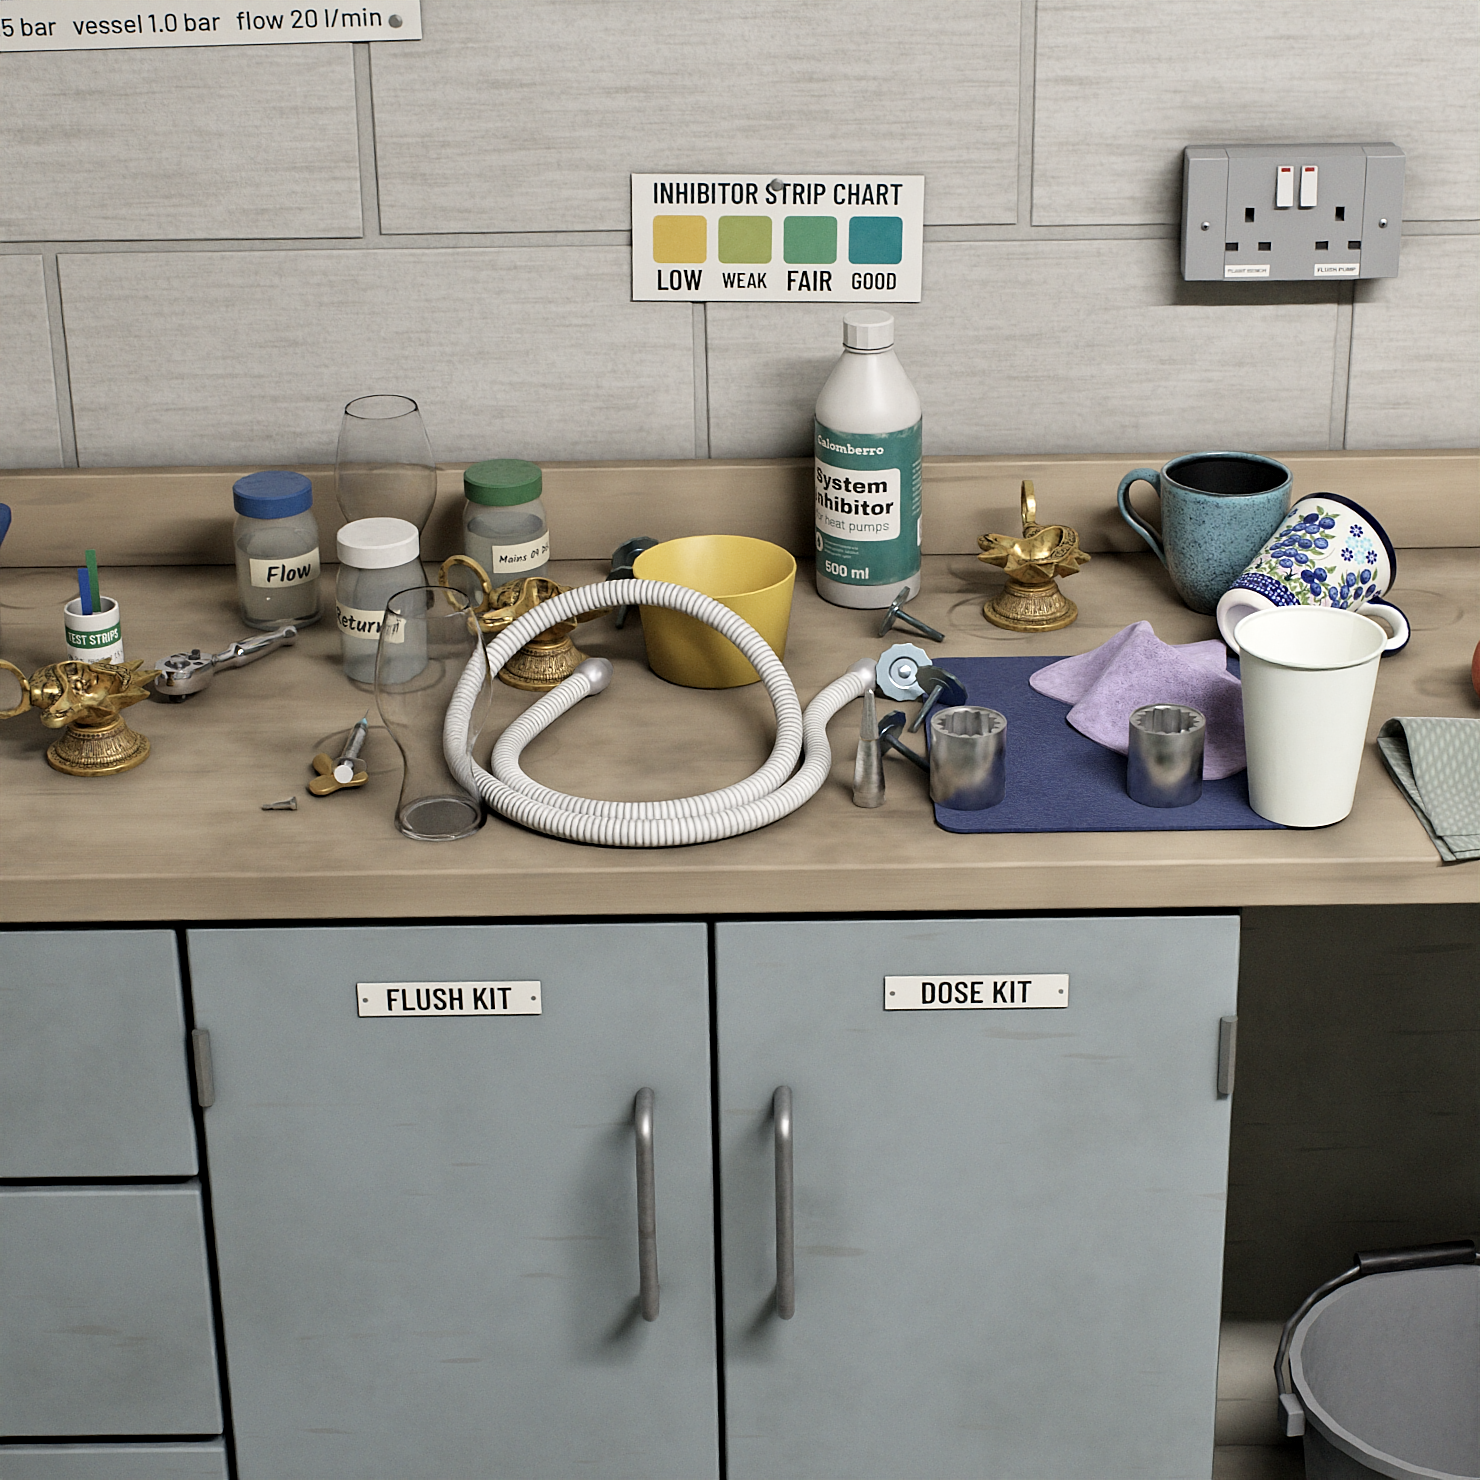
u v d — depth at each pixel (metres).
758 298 2.425
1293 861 2.053
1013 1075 2.123
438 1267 2.183
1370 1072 2.668
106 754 2.184
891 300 2.426
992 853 2.065
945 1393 2.223
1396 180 2.350
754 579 2.339
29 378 2.455
